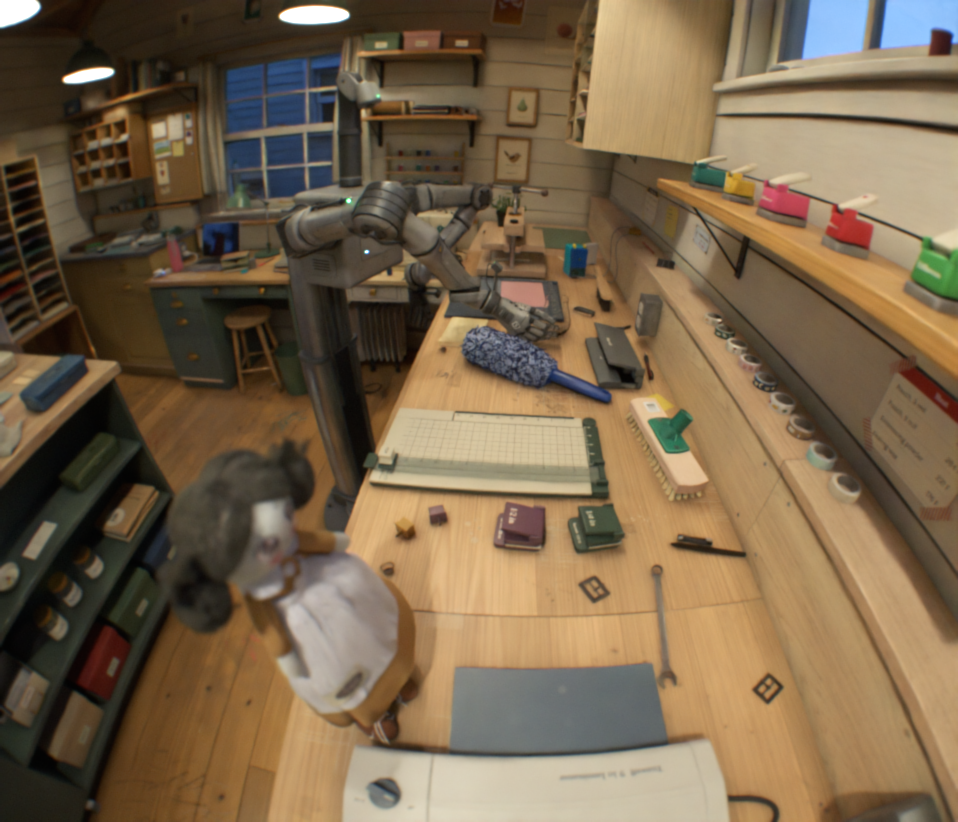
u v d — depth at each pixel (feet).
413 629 1.208
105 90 4.566
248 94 10.305
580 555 1.904
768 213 1.716
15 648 1.288
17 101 3.111
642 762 0.969
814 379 2.002
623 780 0.909
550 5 5.750
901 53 1.349
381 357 8.077
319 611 0.761
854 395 1.697
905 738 0.753
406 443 2.358
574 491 2.194
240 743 2.405
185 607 0.463
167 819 1.440
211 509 0.530
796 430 1.808
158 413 6.073
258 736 2.534
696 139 3.222
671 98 3.031
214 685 2.801
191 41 4.976
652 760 0.975
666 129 3.170
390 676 0.994
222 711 2.606
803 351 2.107
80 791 1.036
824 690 1.170
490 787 0.861
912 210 1.325
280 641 0.652
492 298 3.328
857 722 0.961
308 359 3.827
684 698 1.318
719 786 0.871
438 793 0.816
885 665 0.941
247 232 7.064
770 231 1.461
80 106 4.421
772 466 1.809
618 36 2.743
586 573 1.819
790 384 2.213
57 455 2.420
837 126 1.714
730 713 1.255
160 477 3.399
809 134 1.951
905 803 0.589
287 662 0.660
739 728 1.198
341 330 4.071
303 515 5.016
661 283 3.517
